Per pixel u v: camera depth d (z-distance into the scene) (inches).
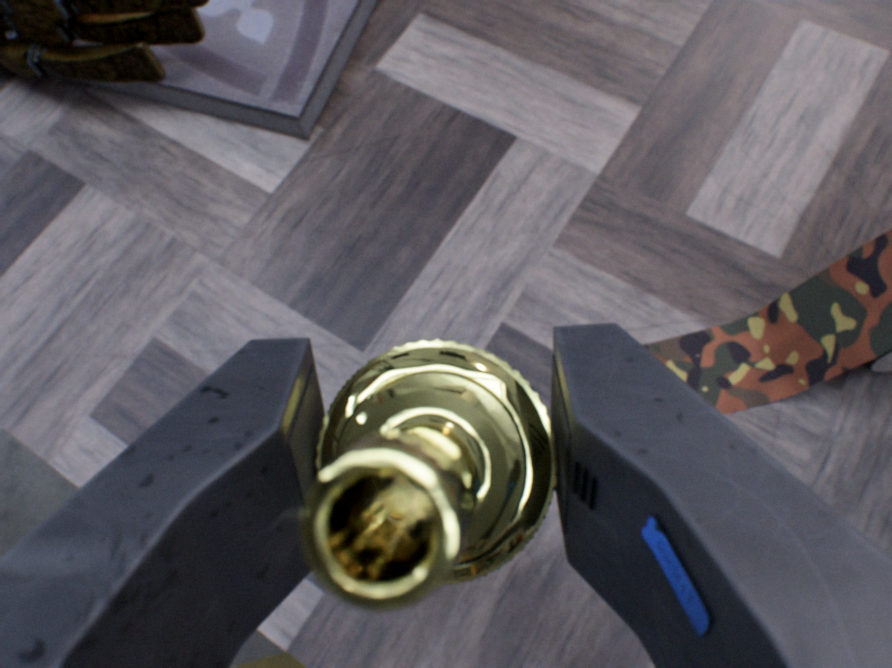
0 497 42.14
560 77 10.90
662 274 9.47
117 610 2.41
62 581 2.45
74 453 9.28
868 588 2.20
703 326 9.14
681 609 2.66
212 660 3.04
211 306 9.94
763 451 2.76
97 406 9.51
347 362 9.41
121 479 2.89
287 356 3.62
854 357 7.72
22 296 10.30
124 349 9.80
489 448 2.91
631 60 10.90
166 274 10.21
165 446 3.05
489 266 9.76
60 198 10.92
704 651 2.54
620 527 3.00
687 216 9.77
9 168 11.24
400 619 8.12
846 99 10.26
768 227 9.59
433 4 11.74
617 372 3.29
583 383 3.24
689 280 9.40
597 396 3.15
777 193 9.78
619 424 2.97
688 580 2.52
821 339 8.09
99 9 9.63
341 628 8.15
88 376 9.70
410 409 2.95
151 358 9.71
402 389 2.97
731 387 8.78
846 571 2.26
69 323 10.05
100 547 2.57
